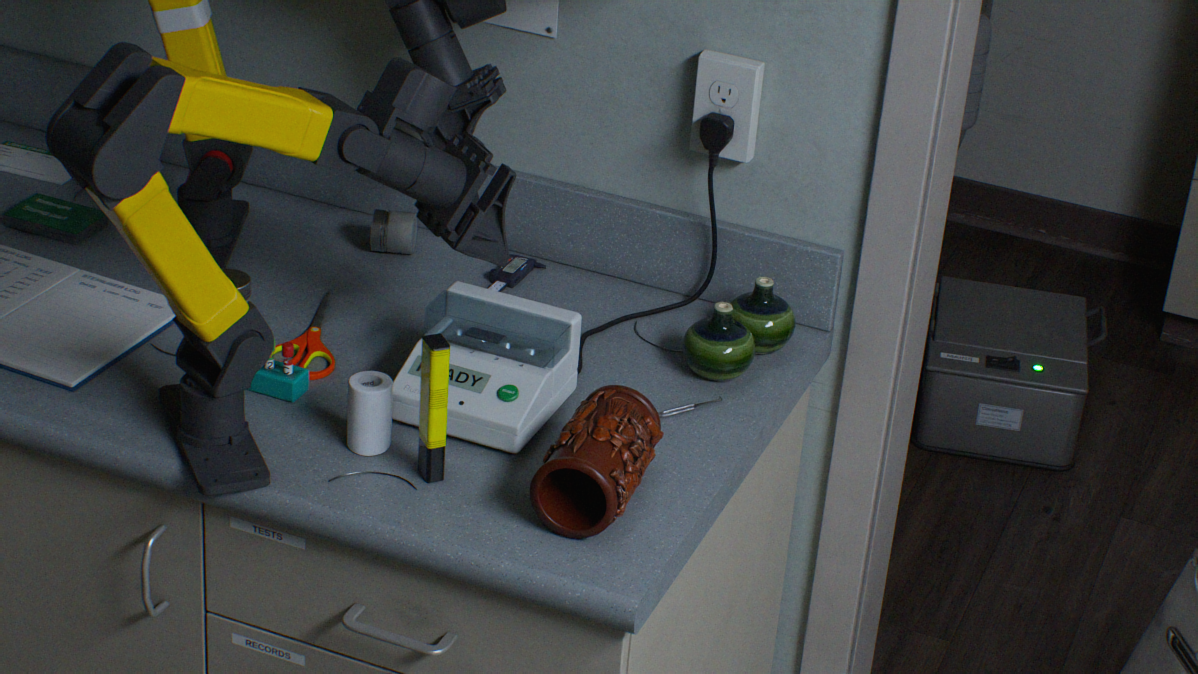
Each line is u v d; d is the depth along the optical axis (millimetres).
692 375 2367
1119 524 3844
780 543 2588
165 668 2285
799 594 2681
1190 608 2422
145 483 2149
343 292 2467
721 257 2489
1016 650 3488
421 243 2592
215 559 2188
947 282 4230
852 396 2512
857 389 2506
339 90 2608
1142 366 4369
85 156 1900
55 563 2277
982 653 3473
